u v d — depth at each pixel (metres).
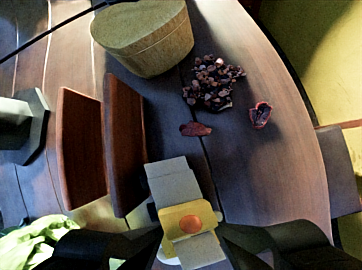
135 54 0.136
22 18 0.291
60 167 0.127
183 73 0.183
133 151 0.148
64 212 0.211
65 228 0.178
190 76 0.181
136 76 0.196
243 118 0.165
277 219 0.149
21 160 0.228
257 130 0.161
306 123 0.150
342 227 0.601
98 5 0.237
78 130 0.152
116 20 0.123
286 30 0.627
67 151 0.135
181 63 0.184
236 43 0.171
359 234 0.516
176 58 0.173
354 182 0.361
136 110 0.165
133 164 0.145
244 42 0.169
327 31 0.426
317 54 0.525
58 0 0.265
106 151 0.116
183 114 0.179
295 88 0.154
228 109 0.169
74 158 0.142
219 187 0.166
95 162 0.172
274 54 0.161
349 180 0.365
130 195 0.130
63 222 0.176
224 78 0.157
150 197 0.182
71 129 0.142
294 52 0.667
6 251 0.105
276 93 0.159
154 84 0.190
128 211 0.122
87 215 0.201
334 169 0.381
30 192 0.233
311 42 0.520
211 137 0.171
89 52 0.220
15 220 0.246
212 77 0.158
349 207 0.357
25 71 0.263
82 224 0.202
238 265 0.055
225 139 0.168
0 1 0.313
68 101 0.140
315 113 0.709
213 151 0.170
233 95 0.169
